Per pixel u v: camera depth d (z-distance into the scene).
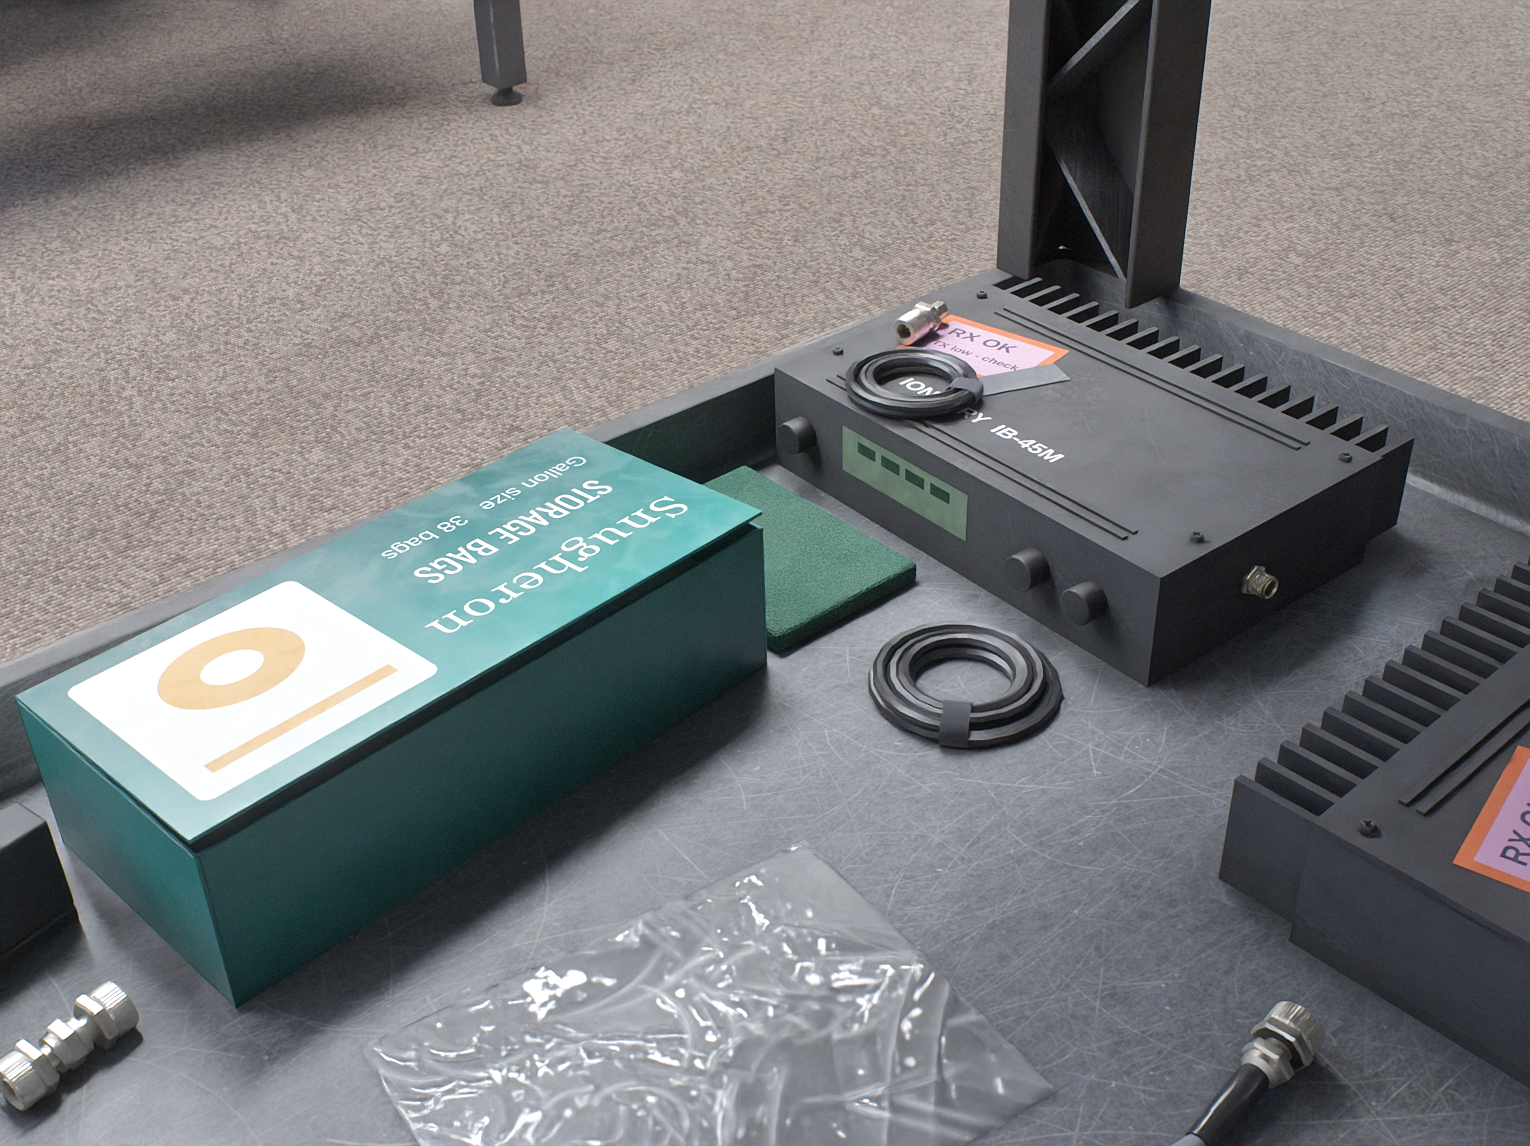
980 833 0.695
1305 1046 0.579
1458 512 0.879
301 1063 0.610
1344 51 2.073
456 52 2.202
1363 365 0.915
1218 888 0.664
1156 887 0.666
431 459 1.335
